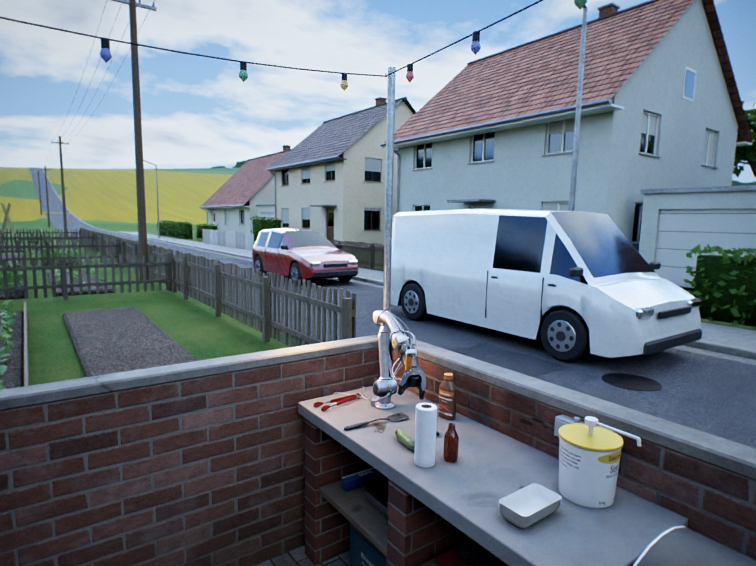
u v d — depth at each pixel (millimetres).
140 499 2164
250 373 2398
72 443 1984
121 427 2087
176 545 2284
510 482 1777
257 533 2524
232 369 2340
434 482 1768
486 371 2267
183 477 2266
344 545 2639
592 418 1673
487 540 1491
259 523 2524
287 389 2528
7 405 1843
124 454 2104
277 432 2521
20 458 1887
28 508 1922
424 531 1943
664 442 1625
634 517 1579
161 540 2241
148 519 2196
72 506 2011
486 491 1715
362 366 2790
